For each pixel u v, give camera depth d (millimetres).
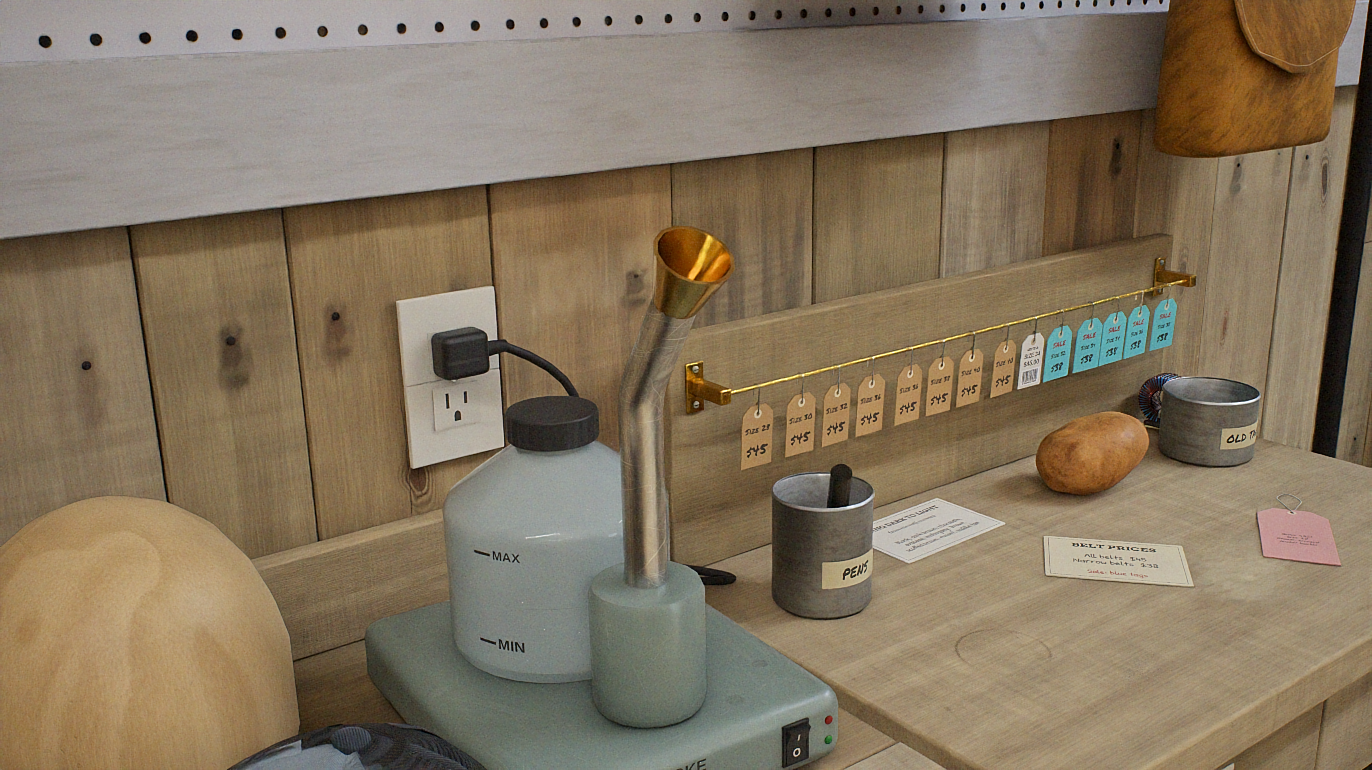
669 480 971
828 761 720
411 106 803
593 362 951
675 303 578
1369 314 1660
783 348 1007
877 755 724
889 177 1092
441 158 822
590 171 891
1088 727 784
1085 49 1176
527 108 851
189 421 783
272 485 824
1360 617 911
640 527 647
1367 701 960
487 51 825
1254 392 1214
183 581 599
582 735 658
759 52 955
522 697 695
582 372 948
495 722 671
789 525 910
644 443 634
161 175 724
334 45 785
